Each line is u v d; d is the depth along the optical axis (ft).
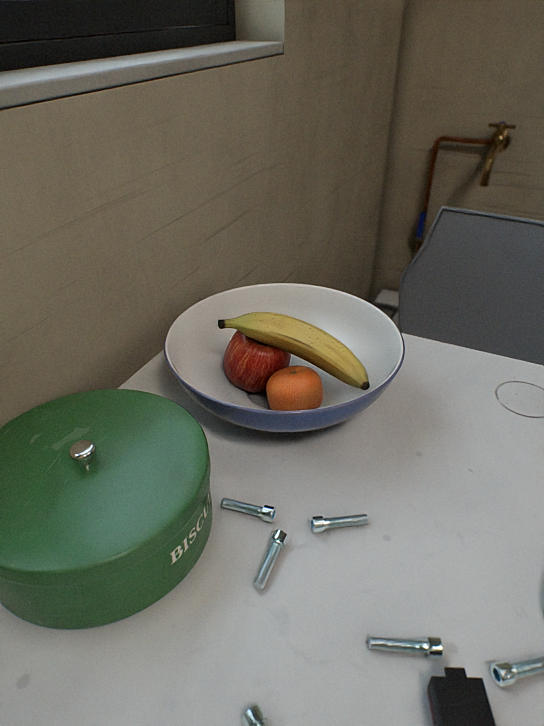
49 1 1.845
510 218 3.123
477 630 1.283
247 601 1.346
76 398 1.624
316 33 3.173
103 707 1.146
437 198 5.440
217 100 2.403
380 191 5.536
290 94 3.061
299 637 1.270
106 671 1.207
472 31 4.579
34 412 1.570
